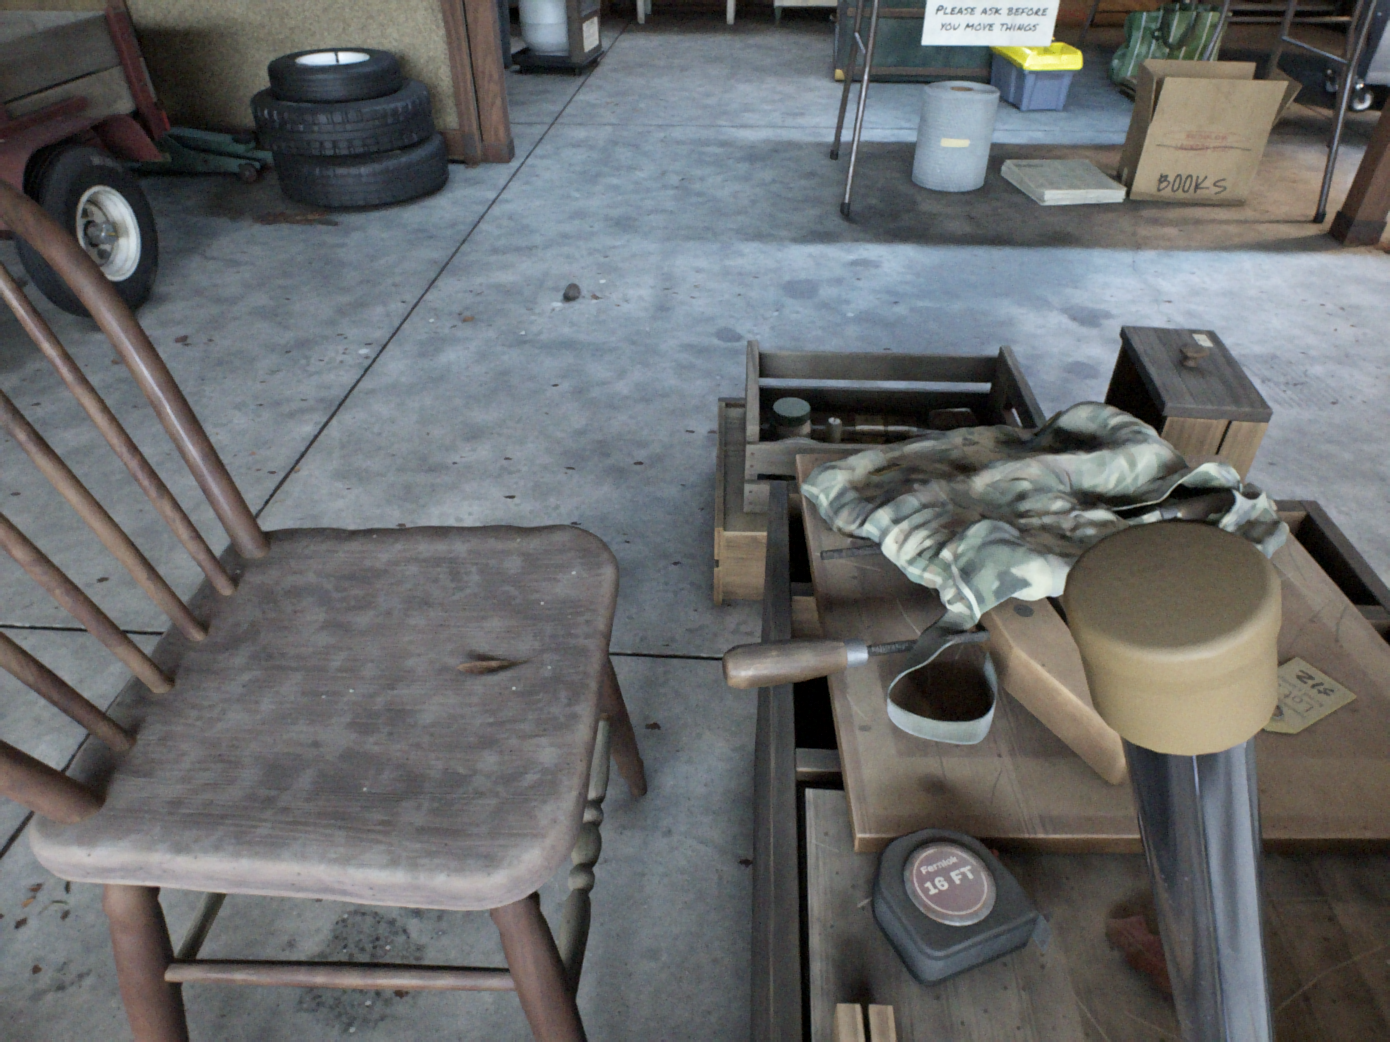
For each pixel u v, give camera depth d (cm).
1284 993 53.3
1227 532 14.7
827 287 249.0
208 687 72.8
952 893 53.9
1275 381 205.6
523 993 69.5
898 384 204.9
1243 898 18.0
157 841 61.1
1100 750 62.5
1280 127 383.9
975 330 227.2
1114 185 306.1
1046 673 65.3
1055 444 94.2
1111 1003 52.8
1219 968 19.6
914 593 79.0
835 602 78.1
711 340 223.0
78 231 214.3
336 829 62.0
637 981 98.2
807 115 402.3
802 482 93.1
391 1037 93.7
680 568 153.6
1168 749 14.9
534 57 466.8
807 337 224.2
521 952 66.9
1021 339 223.1
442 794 64.5
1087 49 524.6
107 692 131.6
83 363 214.1
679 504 168.3
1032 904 53.6
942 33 259.2
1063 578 70.2
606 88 446.4
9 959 100.3
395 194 301.0
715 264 262.6
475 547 86.9
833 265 261.8
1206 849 17.0
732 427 160.3
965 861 55.6
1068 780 63.0
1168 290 246.8
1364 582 83.4
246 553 85.3
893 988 53.5
